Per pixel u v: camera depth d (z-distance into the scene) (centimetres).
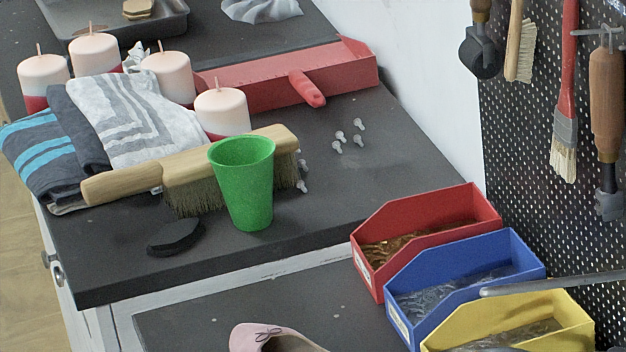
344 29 257.6
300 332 183.8
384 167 215.8
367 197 209.2
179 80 227.1
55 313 348.3
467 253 185.3
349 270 194.4
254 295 190.9
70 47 234.3
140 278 196.3
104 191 201.1
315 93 222.3
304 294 190.5
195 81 239.1
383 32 236.3
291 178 211.9
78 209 211.1
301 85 225.5
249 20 259.5
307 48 248.7
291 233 202.6
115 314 197.4
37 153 214.5
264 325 178.6
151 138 213.1
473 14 177.1
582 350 170.1
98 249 202.1
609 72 147.8
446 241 186.7
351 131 225.3
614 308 168.9
